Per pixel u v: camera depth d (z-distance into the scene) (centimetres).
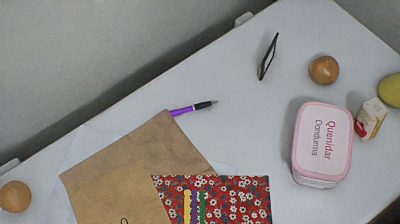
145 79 167.7
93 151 130.5
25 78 135.0
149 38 155.4
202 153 130.6
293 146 122.4
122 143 131.3
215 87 139.6
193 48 173.1
